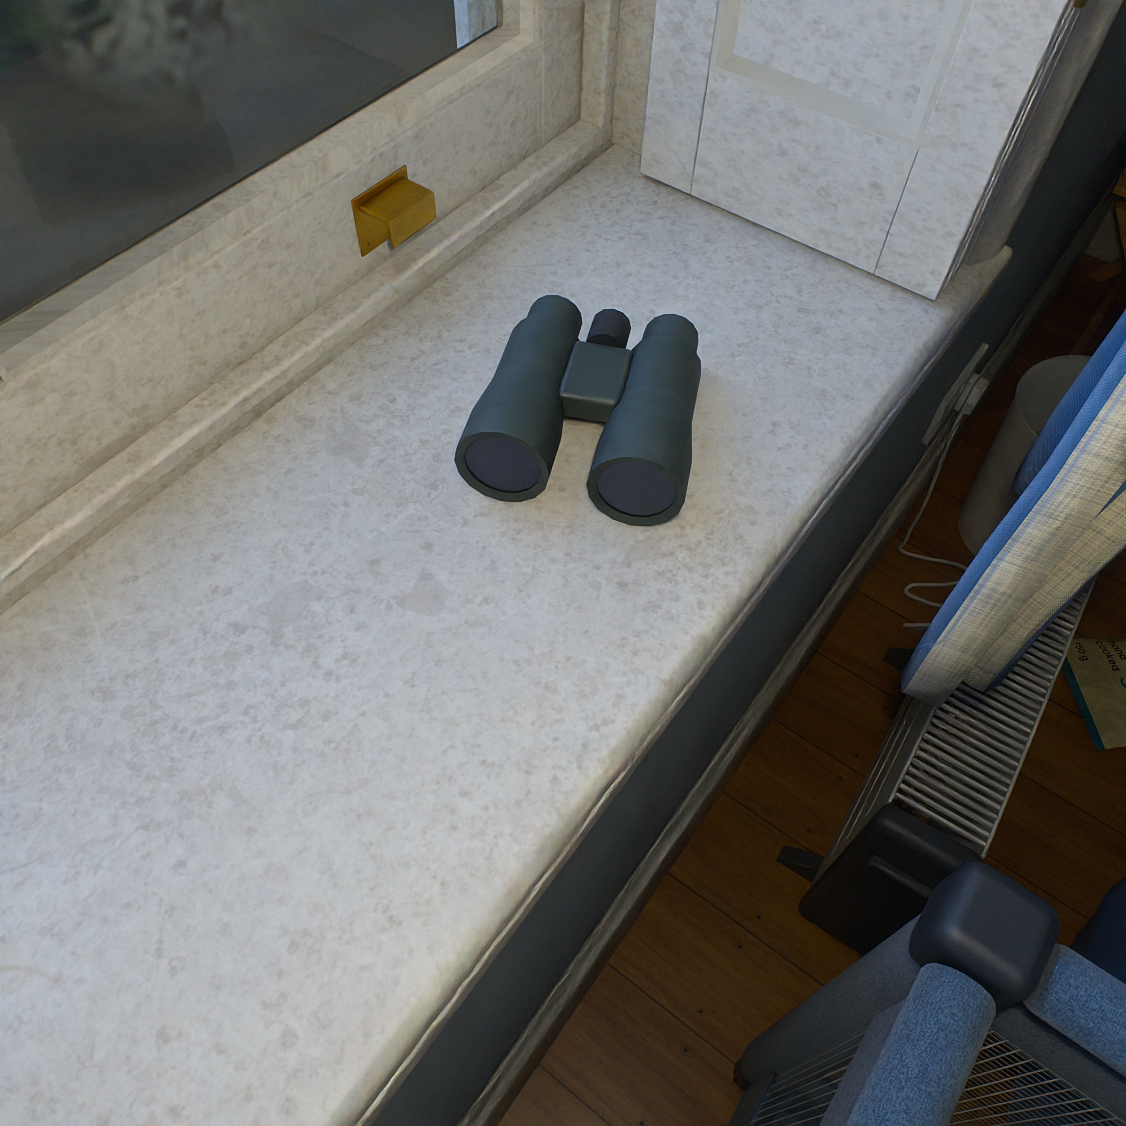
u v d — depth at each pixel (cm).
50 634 45.7
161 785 41.4
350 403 55.1
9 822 40.3
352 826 40.5
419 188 56.4
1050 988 49.2
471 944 38.0
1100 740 135.7
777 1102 99.4
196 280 48.6
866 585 153.8
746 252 64.2
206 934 37.8
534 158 66.4
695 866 126.6
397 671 44.9
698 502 51.3
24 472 46.0
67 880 38.9
